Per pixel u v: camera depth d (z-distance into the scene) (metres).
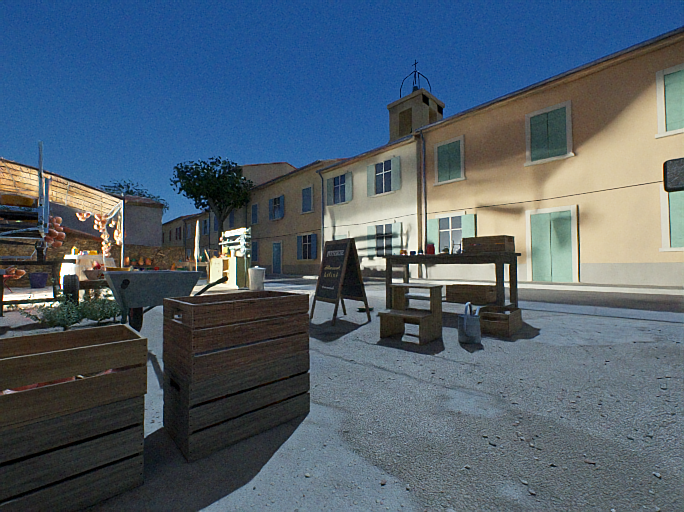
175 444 1.110
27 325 3.407
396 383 1.665
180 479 0.927
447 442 1.109
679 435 1.143
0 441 0.718
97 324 3.362
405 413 1.328
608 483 0.897
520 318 3.016
